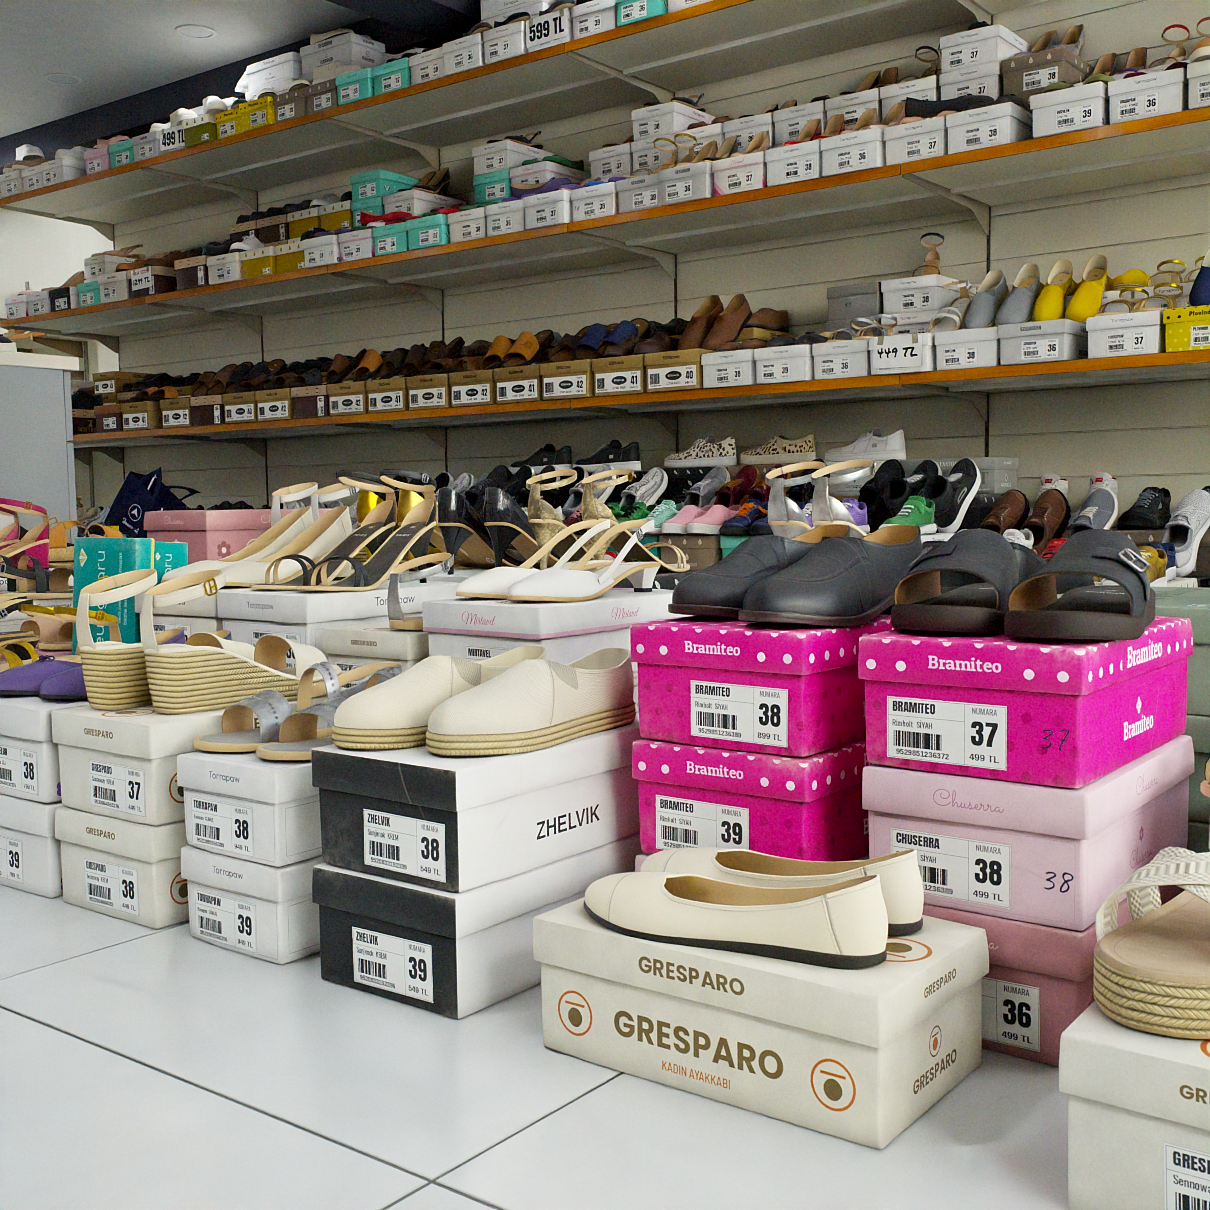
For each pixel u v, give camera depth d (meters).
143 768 1.421
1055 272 3.980
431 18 5.208
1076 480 4.278
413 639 1.625
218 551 2.419
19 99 6.695
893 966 0.964
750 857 1.156
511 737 1.200
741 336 4.630
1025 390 4.368
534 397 4.770
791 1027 0.955
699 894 1.087
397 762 1.182
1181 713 1.244
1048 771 1.040
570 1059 1.078
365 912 1.217
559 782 1.246
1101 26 4.150
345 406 5.367
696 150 4.692
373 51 5.513
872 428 4.692
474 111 5.270
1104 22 4.144
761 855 1.147
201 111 6.013
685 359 4.355
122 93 6.607
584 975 1.066
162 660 1.451
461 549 2.346
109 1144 0.951
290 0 5.420
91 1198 0.878
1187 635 1.240
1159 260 4.088
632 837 1.344
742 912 0.994
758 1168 0.900
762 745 1.188
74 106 6.815
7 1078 1.064
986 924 1.072
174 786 1.432
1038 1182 0.878
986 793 1.065
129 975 1.289
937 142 3.829
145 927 1.435
